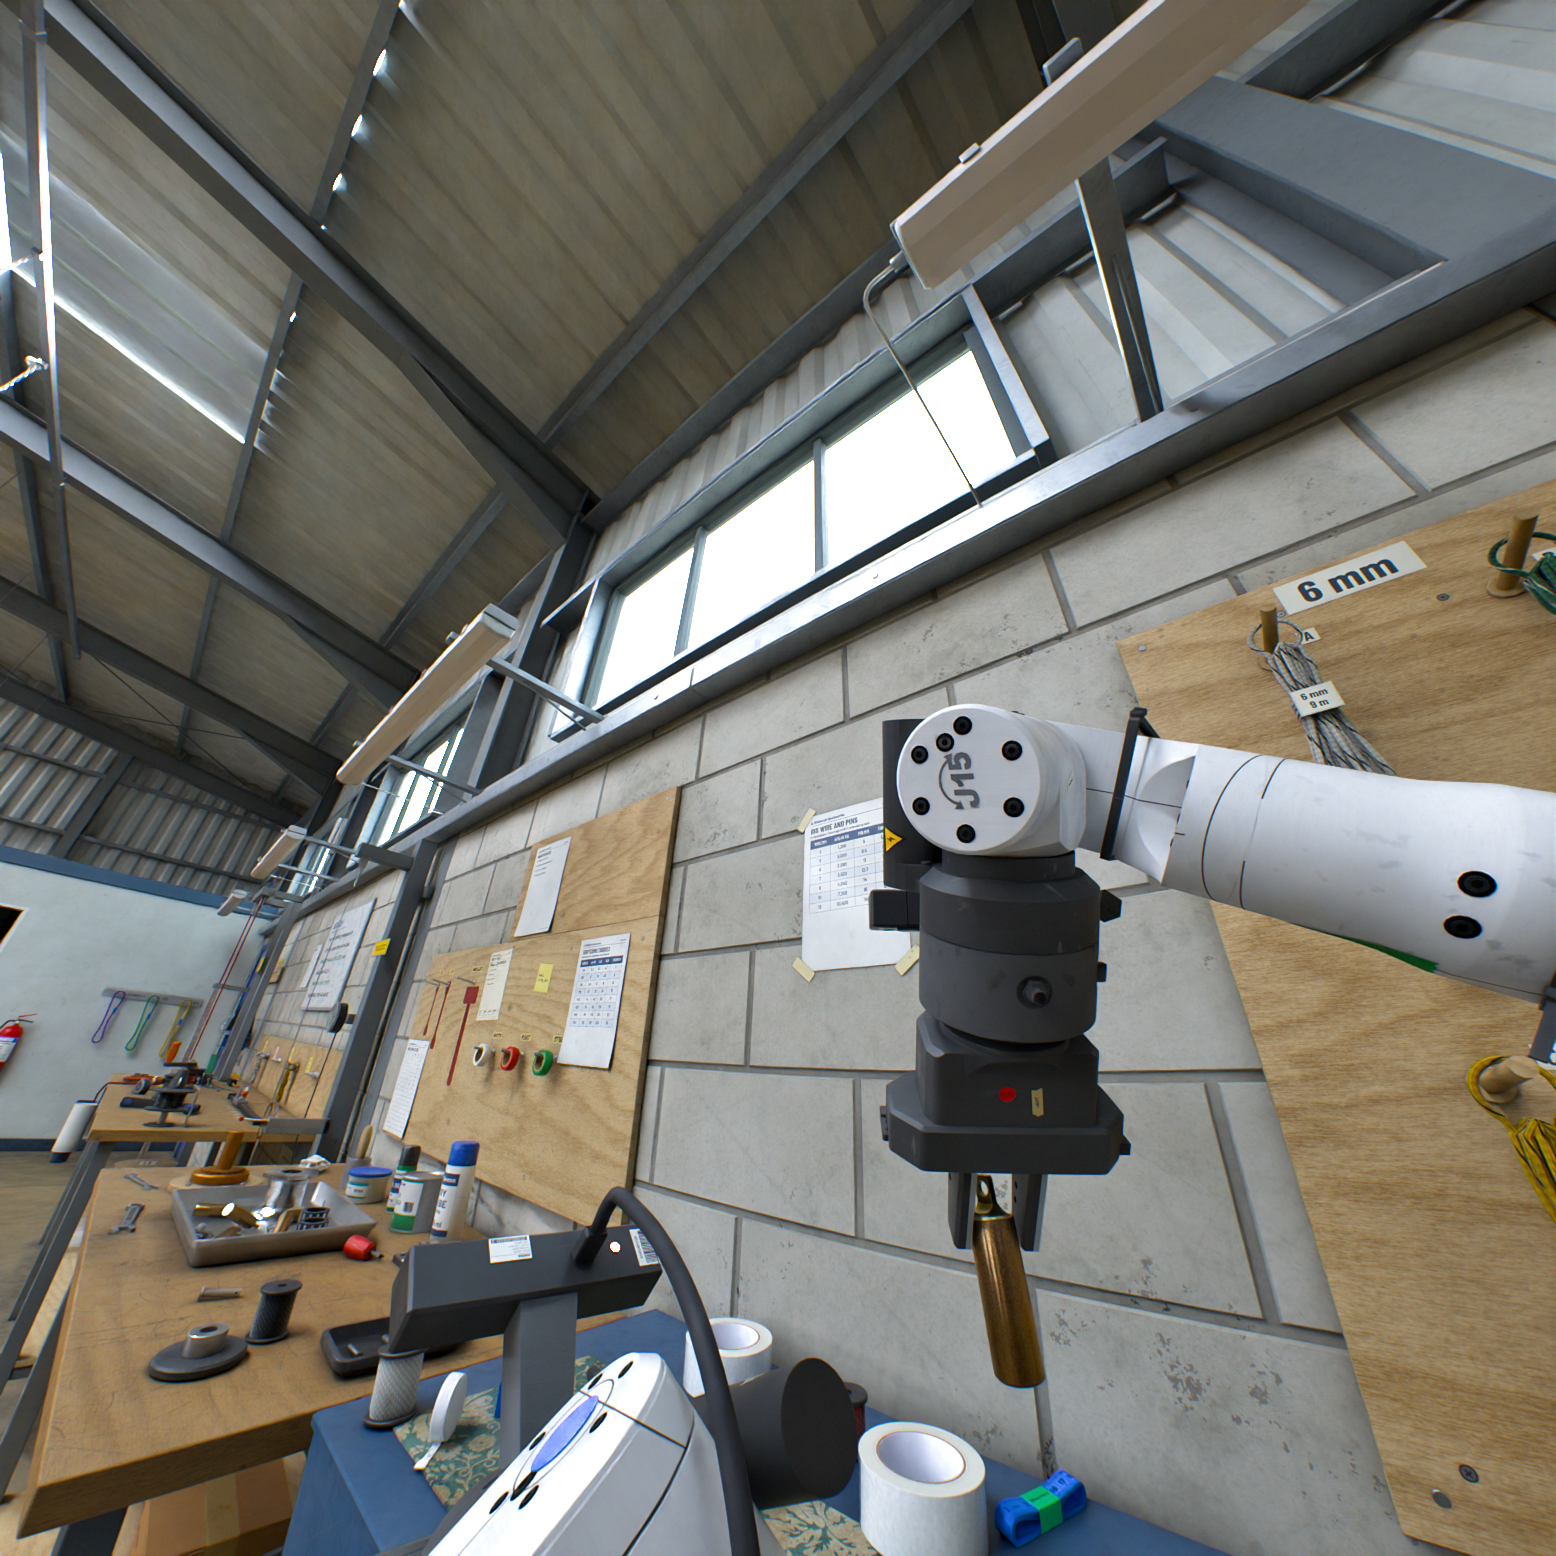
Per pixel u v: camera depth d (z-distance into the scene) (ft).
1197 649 2.301
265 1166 4.803
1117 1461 1.466
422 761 14.173
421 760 14.160
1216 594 2.406
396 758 7.169
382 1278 2.841
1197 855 0.646
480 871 6.819
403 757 15.004
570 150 8.176
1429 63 3.399
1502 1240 1.175
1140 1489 1.409
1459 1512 1.039
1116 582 2.774
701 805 4.312
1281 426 2.501
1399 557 1.915
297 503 14.516
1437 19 3.464
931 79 7.150
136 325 10.997
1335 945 1.627
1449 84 3.279
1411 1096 1.383
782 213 8.590
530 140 8.169
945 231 2.151
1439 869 0.501
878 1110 2.442
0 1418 4.529
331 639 17.019
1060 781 0.741
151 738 27.534
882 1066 2.521
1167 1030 1.885
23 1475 3.981
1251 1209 1.546
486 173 8.558
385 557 15.848
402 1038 6.403
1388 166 2.656
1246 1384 1.381
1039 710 2.776
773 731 4.118
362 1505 1.268
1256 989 1.716
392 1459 1.442
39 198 7.664
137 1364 1.812
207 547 14.850
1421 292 2.065
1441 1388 1.135
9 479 14.814
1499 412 1.918
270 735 23.325
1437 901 0.502
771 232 8.863
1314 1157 1.458
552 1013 4.348
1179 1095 1.781
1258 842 0.601
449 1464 1.438
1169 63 1.674
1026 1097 0.814
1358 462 2.205
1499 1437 1.052
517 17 7.041
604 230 9.098
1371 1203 1.346
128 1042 15.158
